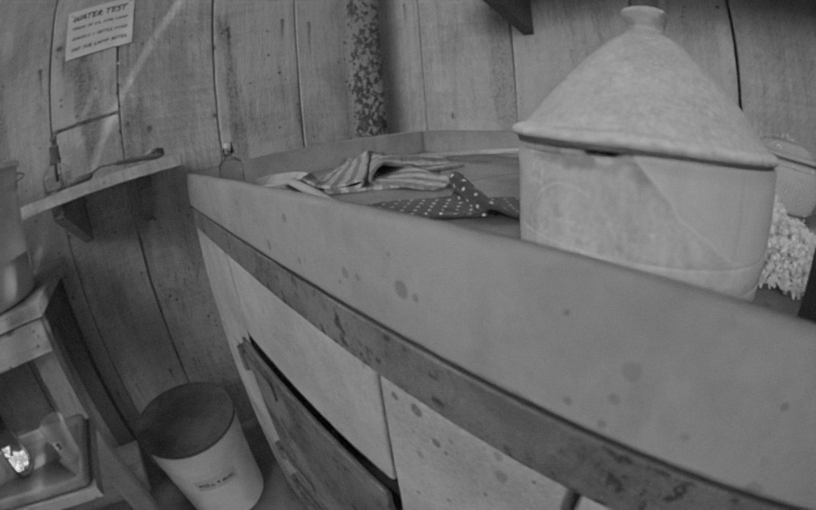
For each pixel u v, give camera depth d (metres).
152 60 0.730
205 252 0.655
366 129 0.971
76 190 0.444
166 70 0.769
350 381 0.274
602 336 0.108
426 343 0.181
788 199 0.285
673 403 0.091
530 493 0.157
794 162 0.265
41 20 0.423
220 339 1.067
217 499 0.773
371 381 0.246
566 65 0.669
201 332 1.019
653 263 0.123
